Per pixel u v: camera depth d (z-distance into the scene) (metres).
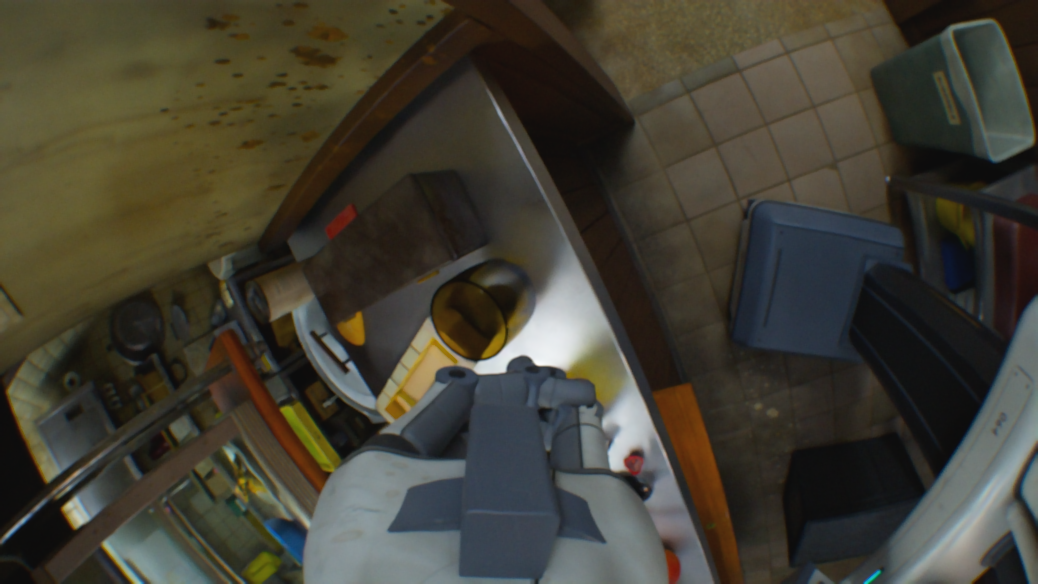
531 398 0.148
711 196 1.057
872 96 0.658
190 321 1.555
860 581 0.232
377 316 0.467
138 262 0.225
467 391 0.132
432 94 0.311
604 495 0.076
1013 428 0.083
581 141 1.072
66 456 0.512
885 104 0.625
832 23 0.613
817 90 0.753
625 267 1.024
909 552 0.170
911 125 0.538
